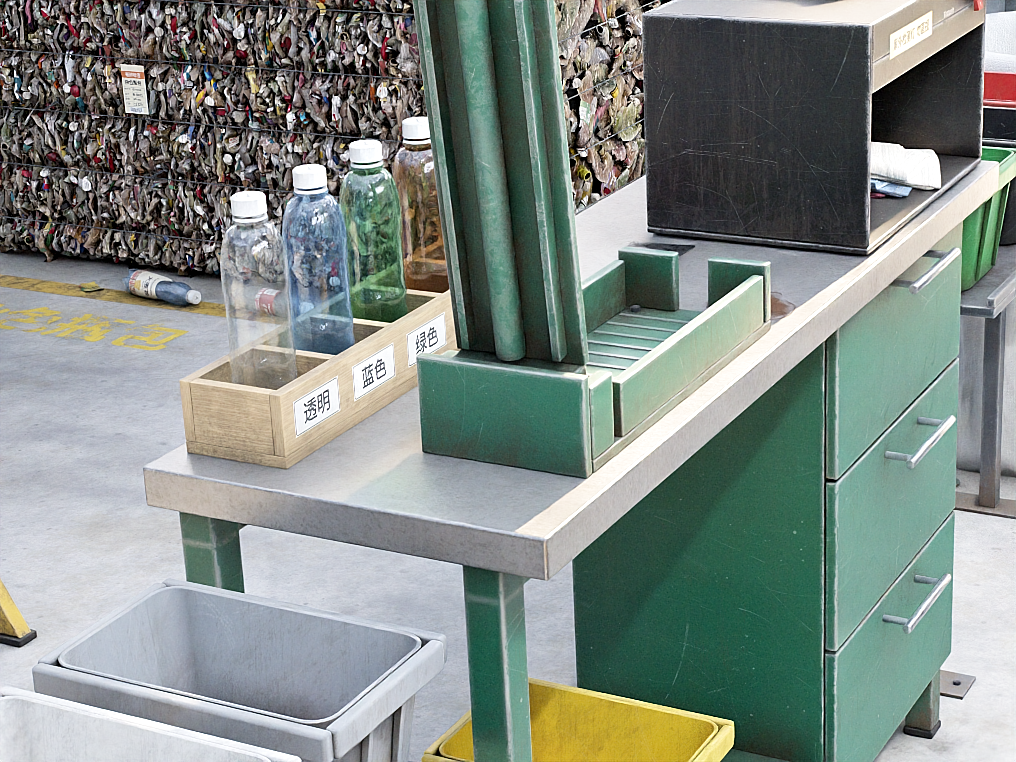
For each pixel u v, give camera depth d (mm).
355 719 1692
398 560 3787
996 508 3864
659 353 2014
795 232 2510
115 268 5536
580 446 1898
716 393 2093
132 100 5283
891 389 2700
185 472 1966
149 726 1691
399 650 1825
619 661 2797
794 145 2475
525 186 1862
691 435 2040
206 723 1717
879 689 2816
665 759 2521
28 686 3409
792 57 2441
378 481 1925
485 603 1870
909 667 2926
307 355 2035
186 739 1668
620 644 2787
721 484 2635
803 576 2623
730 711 2740
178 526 3971
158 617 1921
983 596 3551
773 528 2621
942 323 2859
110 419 4510
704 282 2424
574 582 2790
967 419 3995
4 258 5668
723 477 2631
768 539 2629
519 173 1859
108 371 4794
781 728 2711
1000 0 4106
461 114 1860
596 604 2785
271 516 1928
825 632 2637
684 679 2757
